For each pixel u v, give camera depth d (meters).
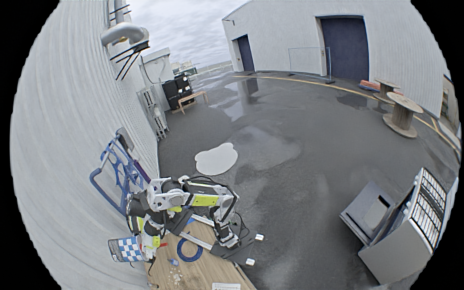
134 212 0.280
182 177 2.473
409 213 0.325
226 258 0.629
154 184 0.358
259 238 0.704
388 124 2.236
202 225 0.876
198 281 0.536
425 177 0.359
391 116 2.446
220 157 2.894
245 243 0.683
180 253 0.700
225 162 2.729
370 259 0.598
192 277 0.559
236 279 0.534
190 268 0.612
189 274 0.576
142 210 0.297
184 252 0.710
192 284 0.518
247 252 0.641
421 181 0.364
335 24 5.045
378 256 0.504
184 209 0.963
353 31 4.342
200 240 0.780
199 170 2.695
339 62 6.553
